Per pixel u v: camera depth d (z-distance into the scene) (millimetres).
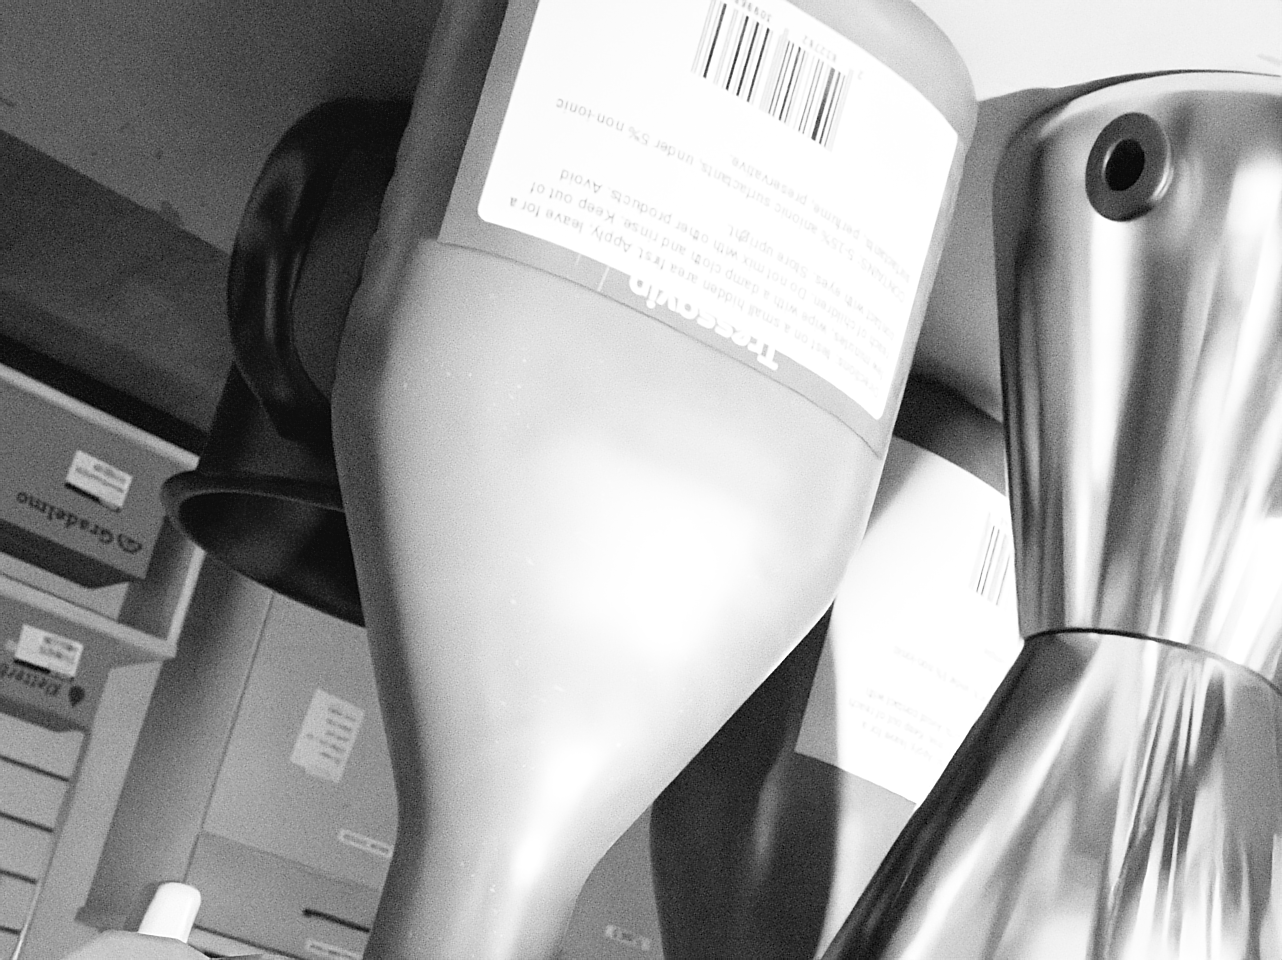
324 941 3538
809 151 277
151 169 419
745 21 272
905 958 283
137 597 3686
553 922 276
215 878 3408
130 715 3788
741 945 401
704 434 270
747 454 274
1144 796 285
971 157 328
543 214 261
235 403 358
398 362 261
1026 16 288
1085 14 284
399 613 268
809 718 397
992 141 321
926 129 290
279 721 3462
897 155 286
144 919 255
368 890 3604
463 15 271
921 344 400
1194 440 292
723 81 271
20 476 3339
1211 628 296
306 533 411
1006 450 324
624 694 273
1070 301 302
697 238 269
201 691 3590
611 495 266
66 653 3379
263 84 369
